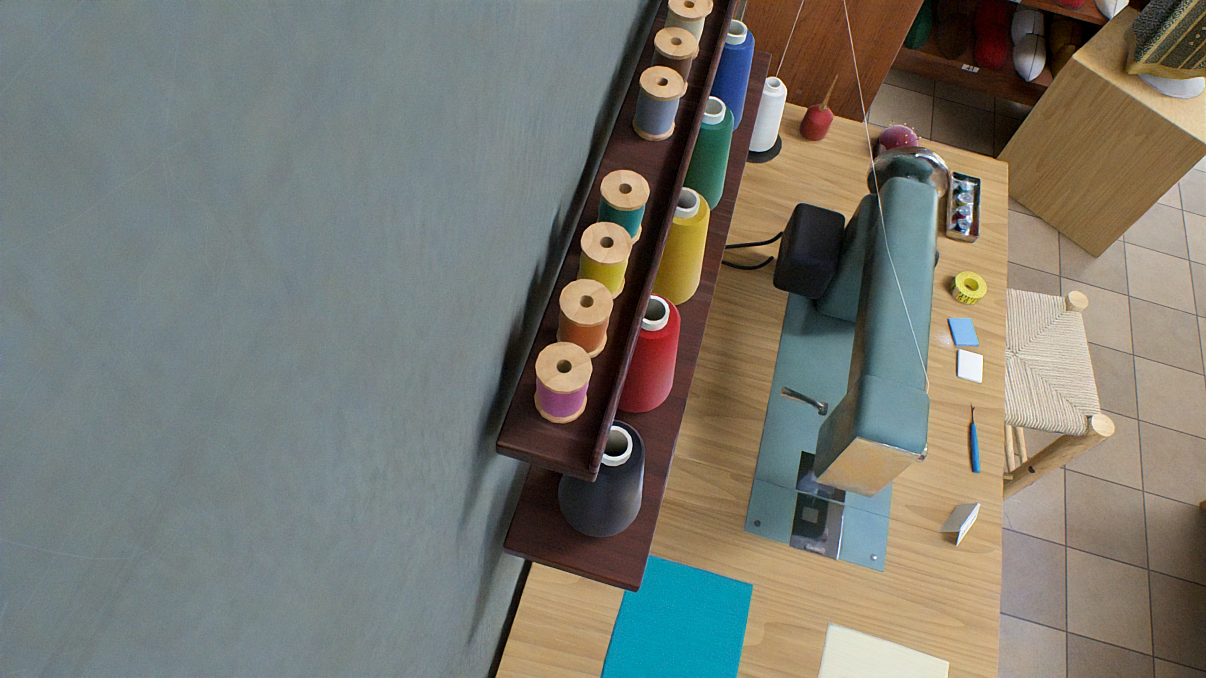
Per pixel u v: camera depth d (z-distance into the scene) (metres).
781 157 1.308
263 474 0.171
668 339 0.559
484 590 0.637
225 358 0.142
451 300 0.285
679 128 0.530
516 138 0.312
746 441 1.052
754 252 1.207
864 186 1.292
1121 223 2.140
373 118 0.175
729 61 0.716
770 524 0.997
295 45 0.135
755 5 1.322
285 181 0.145
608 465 0.506
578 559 0.580
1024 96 2.529
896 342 0.871
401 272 0.223
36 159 0.088
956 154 1.347
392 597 0.324
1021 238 2.271
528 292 0.443
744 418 1.069
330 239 0.171
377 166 0.185
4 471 0.096
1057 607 1.749
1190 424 2.012
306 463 0.193
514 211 0.347
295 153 0.146
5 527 0.099
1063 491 1.890
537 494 0.602
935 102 2.521
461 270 0.287
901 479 1.044
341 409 0.207
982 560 0.998
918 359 0.863
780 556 0.980
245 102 0.125
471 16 0.219
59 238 0.095
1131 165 2.028
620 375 0.424
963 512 1.008
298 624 0.220
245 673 0.191
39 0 0.082
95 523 0.117
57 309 0.098
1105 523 1.858
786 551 0.984
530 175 0.359
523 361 0.497
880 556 0.988
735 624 0.935
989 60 2.450
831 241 1.070
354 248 0.185
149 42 0.100
